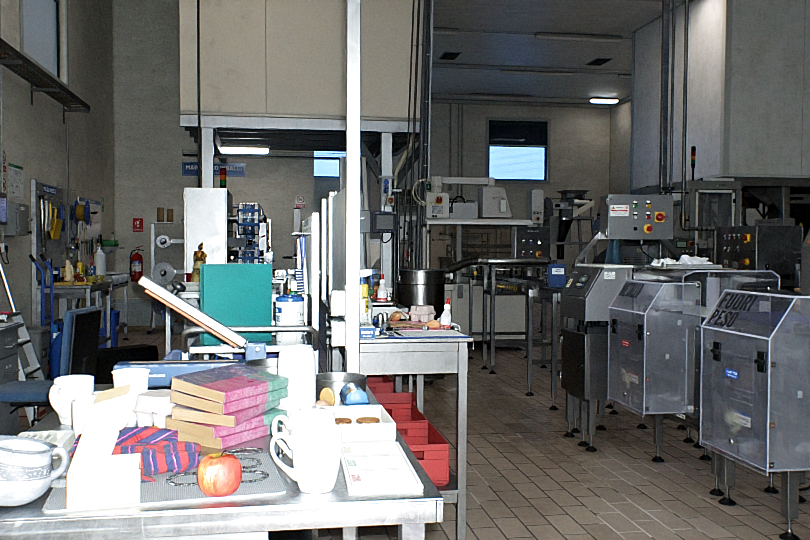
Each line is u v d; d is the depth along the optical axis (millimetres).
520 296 9801
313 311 3078
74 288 7795
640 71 14086
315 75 9546
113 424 1262
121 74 11720
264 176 12079
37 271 7936
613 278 5006
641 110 14044
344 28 9583
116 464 1365
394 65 9689
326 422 1455
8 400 4368
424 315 3771
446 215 9744
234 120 9416
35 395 4372
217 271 3233
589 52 15875
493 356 8043
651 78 13680
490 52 15896
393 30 9675
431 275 7341
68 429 1804
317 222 3070
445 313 3501
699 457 4874
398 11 9677
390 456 1551
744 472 4588
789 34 11610
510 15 13347
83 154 9872
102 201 10958
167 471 1437
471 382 7525
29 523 1225
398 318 3806
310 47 9528
